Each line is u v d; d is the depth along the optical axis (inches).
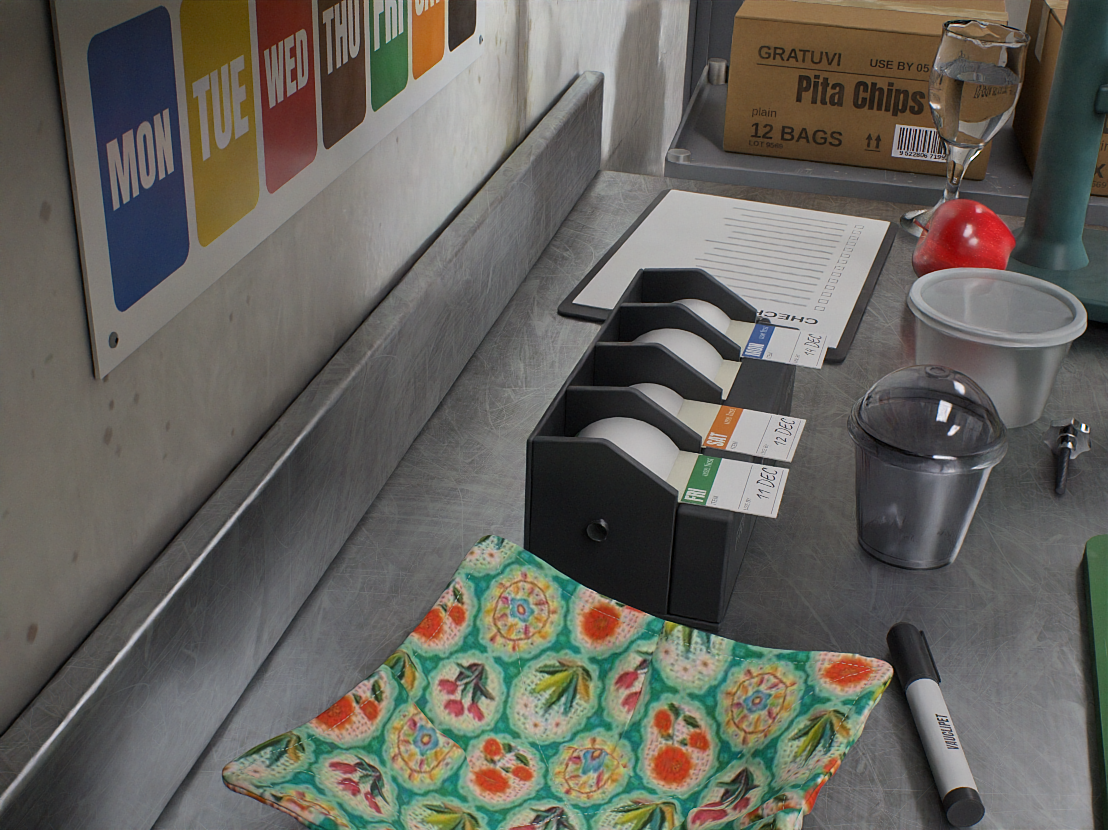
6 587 21.31
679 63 82.38
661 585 30.62
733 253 49.63
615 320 35.90
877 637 30.80
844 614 31.50
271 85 27.67
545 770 26.46
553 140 48.48
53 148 20.91
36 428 21.53
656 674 27.01
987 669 29.94
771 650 26.53
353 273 34.17
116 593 24.74
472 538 33.67
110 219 22.46
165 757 25.14
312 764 23.56
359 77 32.24
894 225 52.80
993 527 34.86
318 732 24.50
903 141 64.24
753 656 26.63
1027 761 27.45
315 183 30.58
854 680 25.32
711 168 62.08
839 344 43.51
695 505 29.84
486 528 34.07
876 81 63.38
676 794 25.90
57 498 22.40
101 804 23.00
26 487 21.48
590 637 27.83
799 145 65.53
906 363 42.80
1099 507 35.86
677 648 27.02
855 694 25.07
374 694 25.64
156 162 23.65
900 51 62.56
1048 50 63.13
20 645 21.91
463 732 26.46
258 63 26.96
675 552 30.16
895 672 29.75
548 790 26.02
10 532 21.21
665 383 33.99
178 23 23.70
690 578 30.33
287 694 28.48
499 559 28.61
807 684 25.69
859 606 31.78
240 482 27.88
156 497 25.73
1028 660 30.25
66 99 20.77
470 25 40.12
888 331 44.78
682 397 34.03
